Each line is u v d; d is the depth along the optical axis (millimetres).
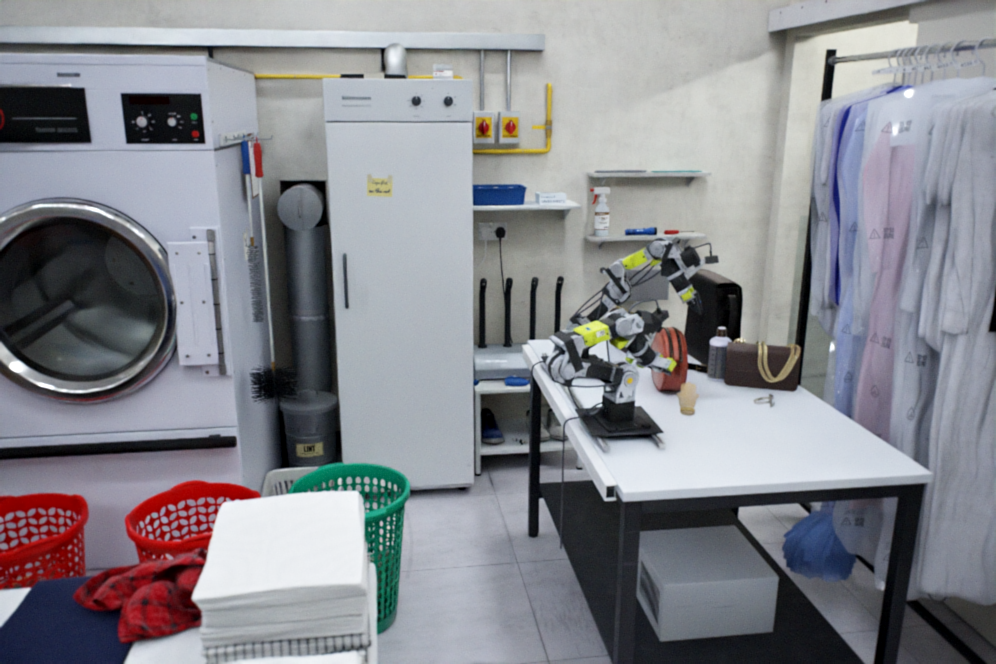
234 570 1302
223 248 2706
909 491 2054
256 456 3239
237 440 2863
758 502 2001
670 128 4087
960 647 2448
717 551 2493
